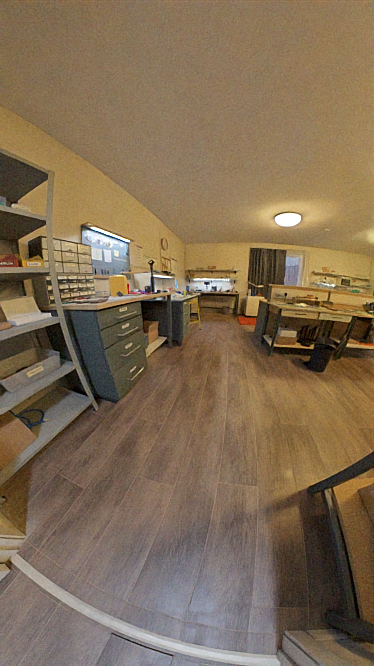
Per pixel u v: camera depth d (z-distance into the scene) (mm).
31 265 524
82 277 1058
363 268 2901
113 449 700
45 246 719
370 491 202
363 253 2652
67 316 834
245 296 4419
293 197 1301
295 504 334
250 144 623
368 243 1990
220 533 276
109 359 893
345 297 1612
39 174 372
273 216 1966
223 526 303
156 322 2021
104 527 290
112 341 908
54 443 677
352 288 3027
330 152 473
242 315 4384
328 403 915
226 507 384
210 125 482
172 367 1644
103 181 1061
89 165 835
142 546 231
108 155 766
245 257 3953
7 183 354
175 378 1441
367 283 3010
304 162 680
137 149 735
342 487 286
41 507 312
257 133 497
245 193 1422
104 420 916
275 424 828
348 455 480
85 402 924
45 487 410
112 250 1495
